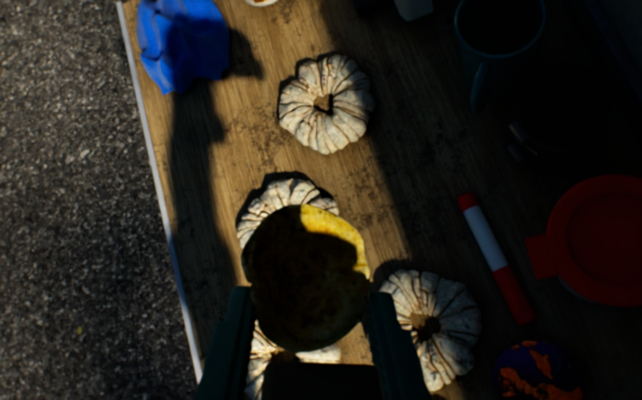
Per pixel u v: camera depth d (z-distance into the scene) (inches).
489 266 22.73
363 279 10.67
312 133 25.73
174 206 27.58
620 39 22.29
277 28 28.74
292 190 25.39
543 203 23.26
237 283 25.73
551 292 22.31
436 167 24.79
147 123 29.26
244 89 28.29
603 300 18.74
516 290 21.99
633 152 22.89
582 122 23.71
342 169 25.87
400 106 25.95
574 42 24.68
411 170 25.04
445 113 25.32
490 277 23.04
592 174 23.07
